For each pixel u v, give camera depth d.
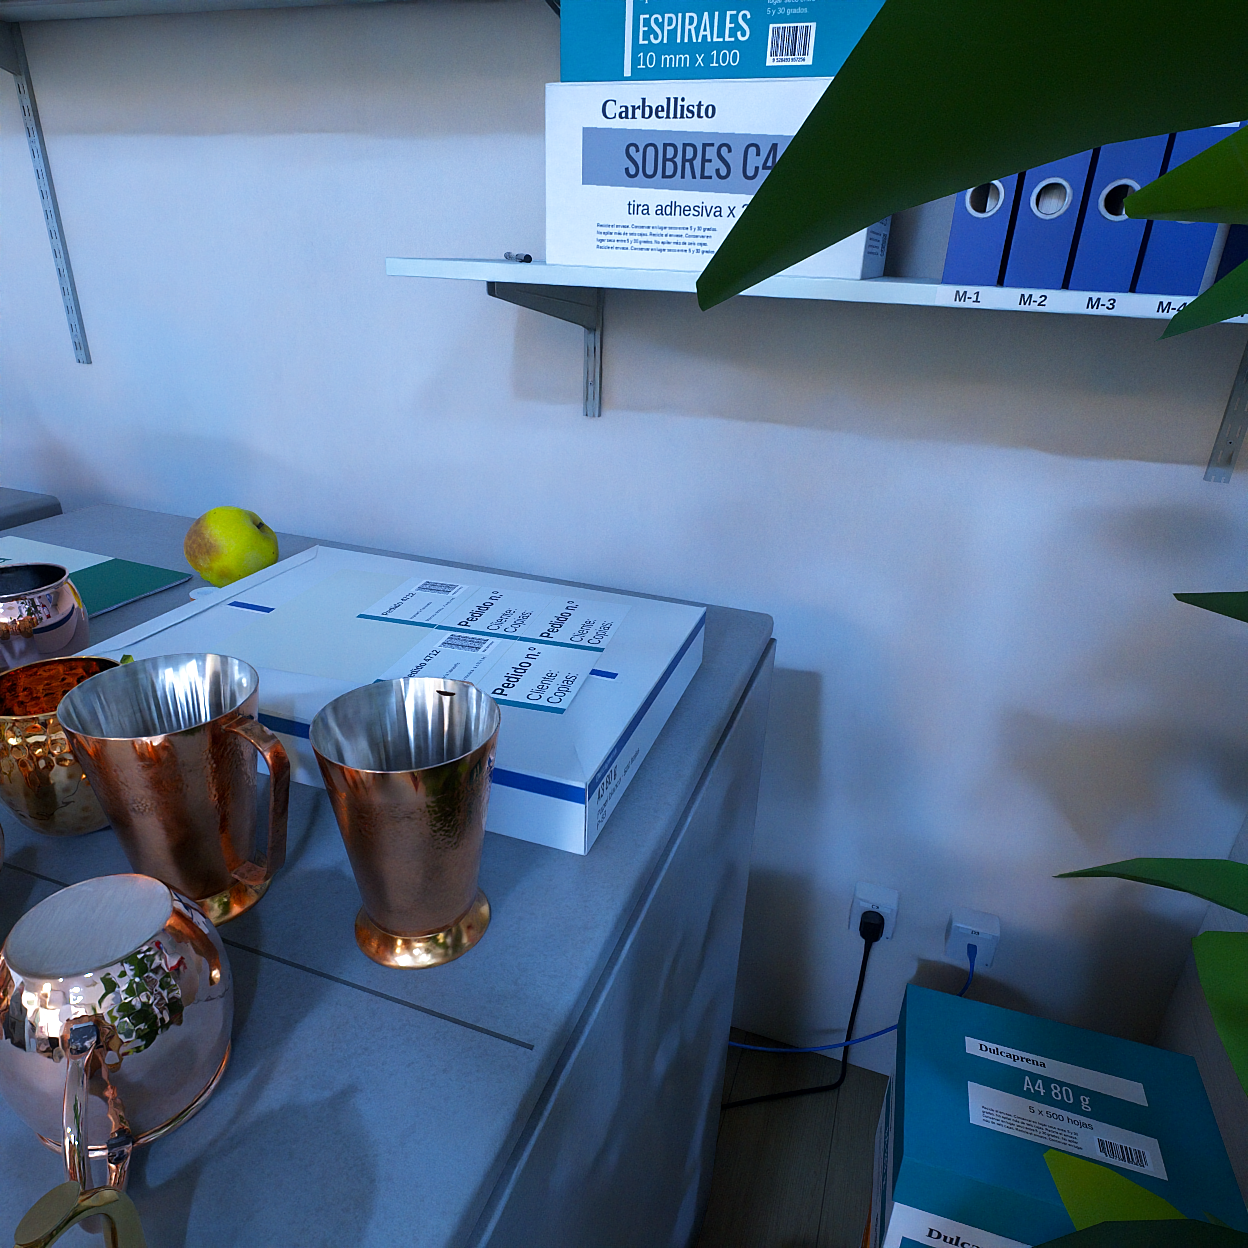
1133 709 1.207
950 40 0.142
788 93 0.786
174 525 1.120
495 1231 0.367
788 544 1.287
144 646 0.667
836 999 1.587
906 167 0.166
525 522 1.427
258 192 1.364
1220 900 0.377
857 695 1.342
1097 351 1.058
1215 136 0.708
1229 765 1.191
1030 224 0.769
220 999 0.369
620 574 1.403
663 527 1.346
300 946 0.463
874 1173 1.111
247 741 0.455
